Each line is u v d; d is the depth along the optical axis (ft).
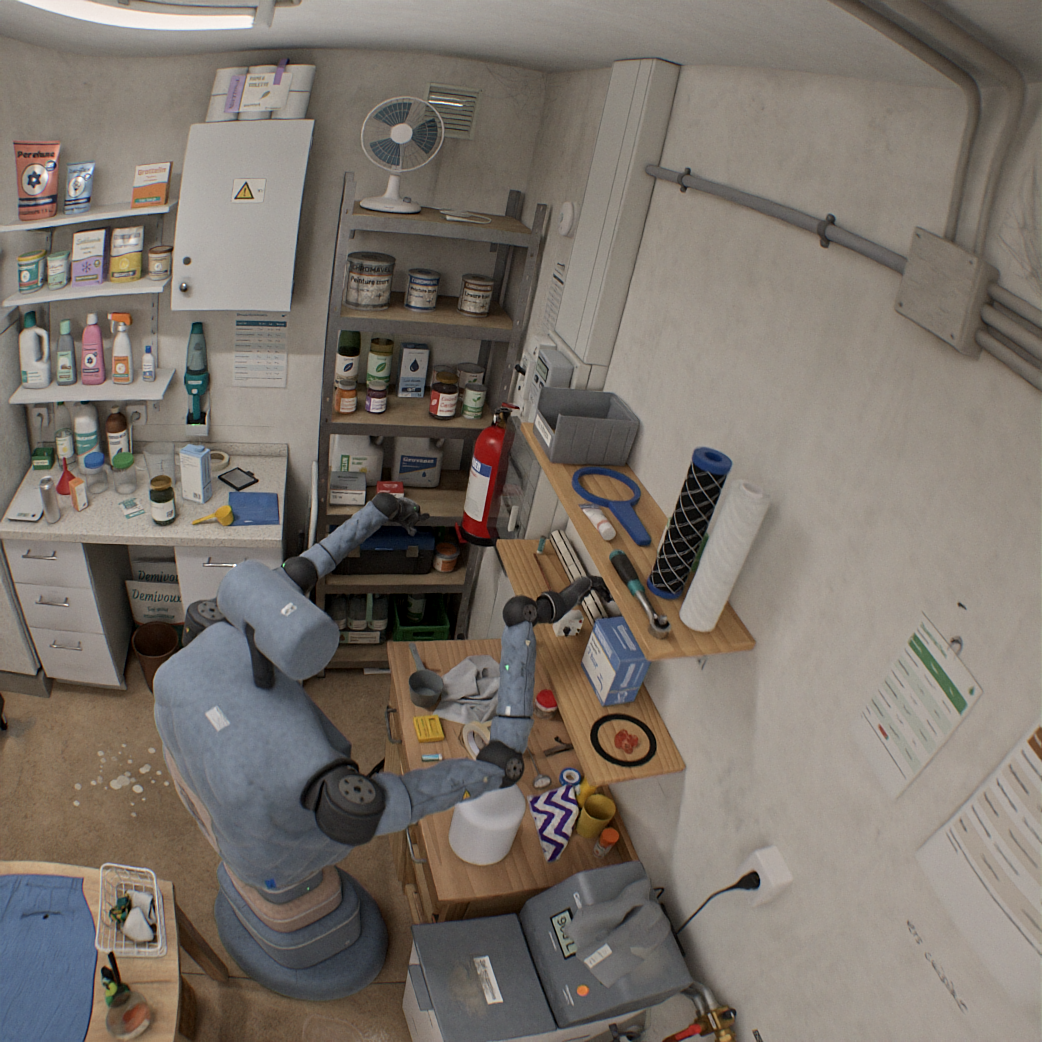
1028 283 1.637
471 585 8.722
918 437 2.320
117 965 2.760
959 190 1.817
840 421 2.779
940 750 2.053
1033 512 1.722
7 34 4.277
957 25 1.299
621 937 3.189
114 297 6.437
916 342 2.293
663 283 4.302
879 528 2.542
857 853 2.382
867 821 2.377
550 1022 3.102
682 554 3.357
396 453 8.170
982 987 1.572
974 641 1.977
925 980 1.759
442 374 7.357
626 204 4.391
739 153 3.359
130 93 5.051
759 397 3.362
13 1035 2.574
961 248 1.803
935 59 1.491
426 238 7.224
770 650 3.224
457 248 7.386
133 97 5.094
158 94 5.195
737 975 2.979
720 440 3.712
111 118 5.136
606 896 3.520
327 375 6.654
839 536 2.785
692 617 3.282
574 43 3.963
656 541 3.979
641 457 4.617
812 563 2.957
